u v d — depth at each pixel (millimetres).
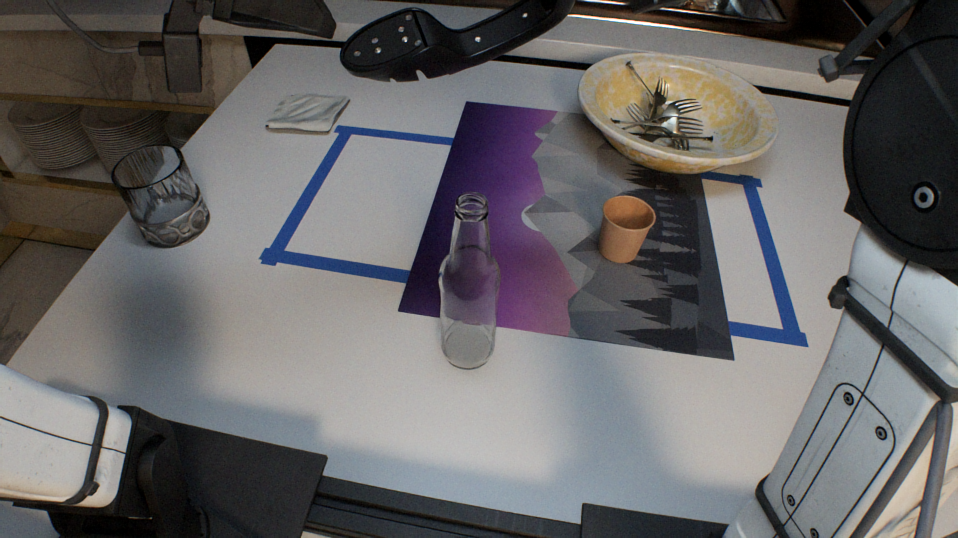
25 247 1862
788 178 769
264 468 436
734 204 728
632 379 546
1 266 1799
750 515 247
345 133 832
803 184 760
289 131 837
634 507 460
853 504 184
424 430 509
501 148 802
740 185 756
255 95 912
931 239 125
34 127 1495
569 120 854
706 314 598
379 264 650
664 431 508
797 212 719
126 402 523
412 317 598
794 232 692
